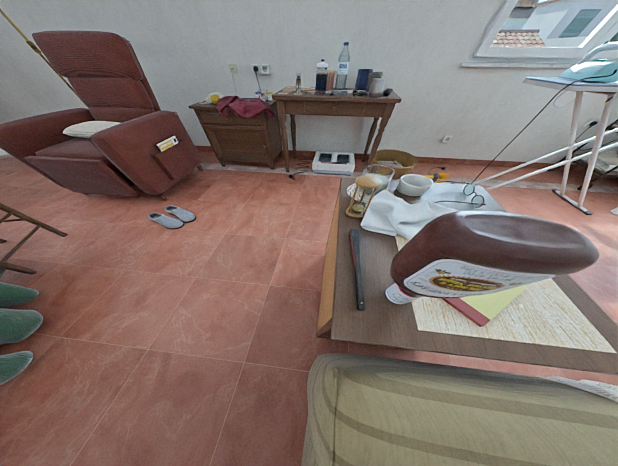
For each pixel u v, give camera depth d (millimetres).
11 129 1109
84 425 601
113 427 598
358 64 1396
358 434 216
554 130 1629
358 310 311
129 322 827
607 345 276
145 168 1235
